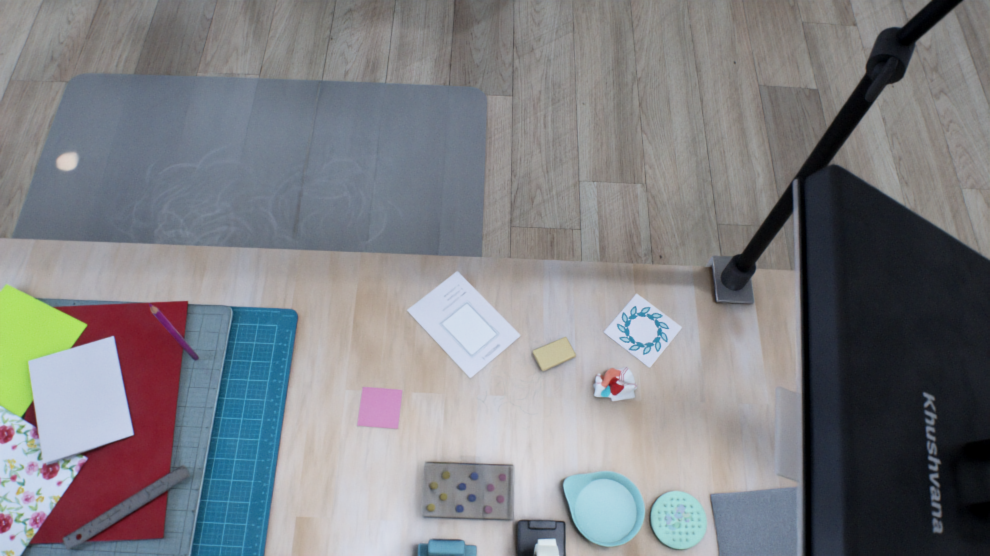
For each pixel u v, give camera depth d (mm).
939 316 374
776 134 2113
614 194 1999
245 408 937
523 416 950
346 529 881
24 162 1972
